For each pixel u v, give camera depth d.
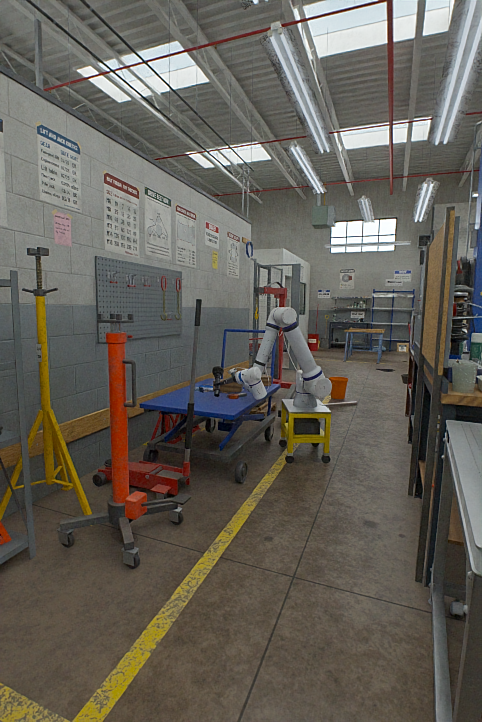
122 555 1.851
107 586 1.638
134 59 6.631
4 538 1.760
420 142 9.092
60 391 2.486
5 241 2.062
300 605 1.550
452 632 1.415
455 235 1.477
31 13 4.527
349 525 2.143
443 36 5.451
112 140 2.781
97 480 2.559
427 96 7.095
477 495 0.861
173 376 3.800
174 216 3.633
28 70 6.457
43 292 2.052
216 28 5.435
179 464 2.960
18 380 1.690
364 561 1.831
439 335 1.543
